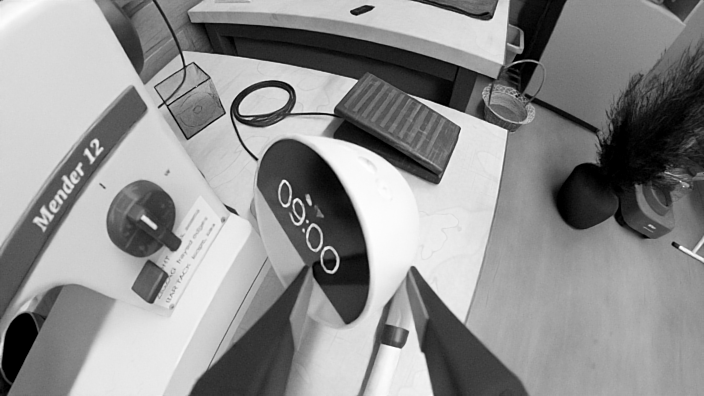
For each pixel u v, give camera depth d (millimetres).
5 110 60
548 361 910
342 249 135
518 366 914
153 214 140
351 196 120
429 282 306
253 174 375
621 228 1163
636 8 786
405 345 276
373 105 343
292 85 459
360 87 350
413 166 353
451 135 354
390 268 133
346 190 121
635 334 909
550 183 1292
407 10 444
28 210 78
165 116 442
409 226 147
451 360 82
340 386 258
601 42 1010
